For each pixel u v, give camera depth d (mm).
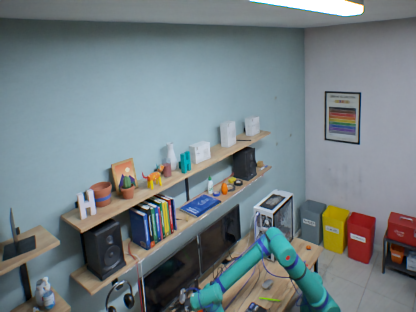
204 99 2476
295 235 4160
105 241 1591
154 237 1856
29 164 1476
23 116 1441
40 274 1553
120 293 1949
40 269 1551
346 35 3628
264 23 2701
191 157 2226
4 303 1437
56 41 1536
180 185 2322
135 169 1979
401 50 3294
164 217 1907
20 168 1446
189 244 2193
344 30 3633
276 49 3389
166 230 1929
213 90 2560
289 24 3045
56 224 1598
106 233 1592
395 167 3544
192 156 2215
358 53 3579
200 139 2470
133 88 1924
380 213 3747
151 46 2014
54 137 1560
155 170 2114
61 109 1578
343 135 3861
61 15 1378
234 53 2762
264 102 3255
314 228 3999
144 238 1809
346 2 1345
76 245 1693
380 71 3463
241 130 2939
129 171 1837
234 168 2753
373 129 3624
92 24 1680
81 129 1671
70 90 1608
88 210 1630
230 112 2775
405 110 3373
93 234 1563
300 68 3939
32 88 1463
